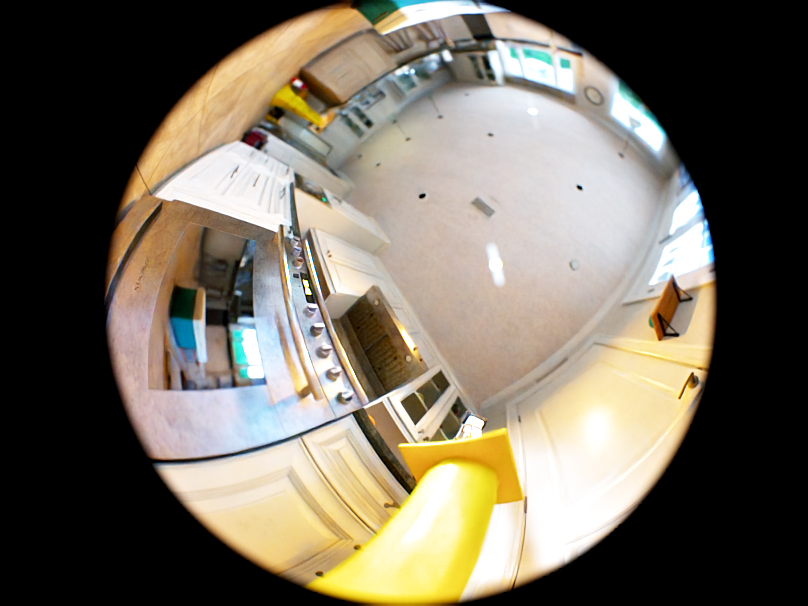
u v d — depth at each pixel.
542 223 1.460
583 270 1.212
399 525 0.095
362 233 2.008
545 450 0.460
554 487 0.223
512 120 1.574
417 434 0.848
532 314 1.472
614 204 0.907
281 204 0.774
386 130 2.984
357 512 0.178
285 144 1.547
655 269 0.414
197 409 0.095
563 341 1.274
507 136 1.641
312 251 1.479
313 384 0.295
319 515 0.128
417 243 2.177
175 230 0.141
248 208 0.514
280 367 0.311
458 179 1.989
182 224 0.165
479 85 1.868
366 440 0.372
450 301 1.900
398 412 0.881
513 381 1.472
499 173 1.717
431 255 2.067
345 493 0.212
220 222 0.317
